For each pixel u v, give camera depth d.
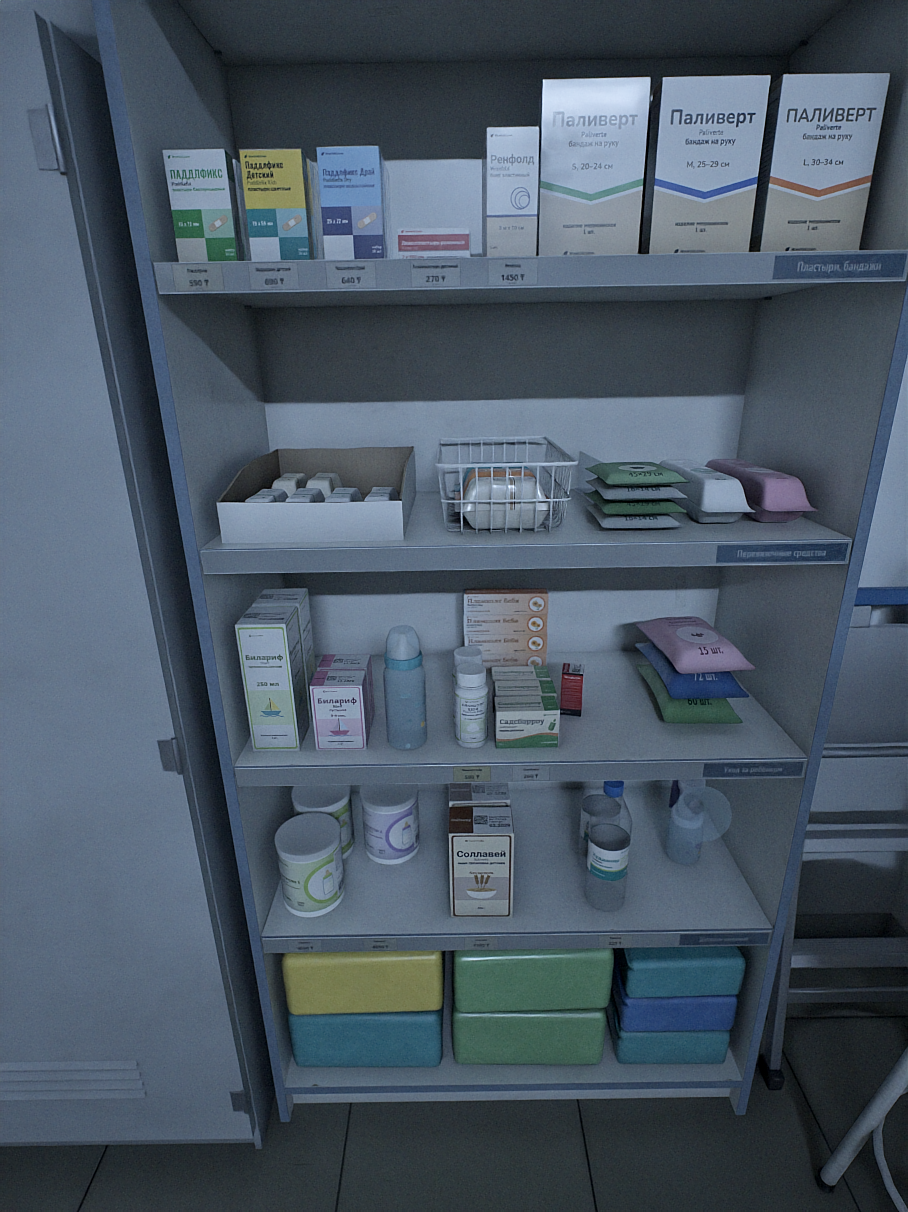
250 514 0.768
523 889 1.042
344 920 0.990
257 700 0.865
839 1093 1.137
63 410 0.640
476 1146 1.070
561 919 0.985
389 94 0.888
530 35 0.808
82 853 0.831
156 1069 0.974
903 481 1.093
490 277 0.652
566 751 0.880
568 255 0.712
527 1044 1.080
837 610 0.788
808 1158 1.046
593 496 0.867
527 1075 1.092
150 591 0.715
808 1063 1.187
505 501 0.770
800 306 0.860
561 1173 1.032
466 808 0.987
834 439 0.788
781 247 0.709
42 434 0.648
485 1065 1.109
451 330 0.994
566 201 0.694
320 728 0.880
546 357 1.008
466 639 1.084
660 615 1.160
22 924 0.873
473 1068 1.104
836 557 0.757
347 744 0.889
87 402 0.637
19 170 0.569
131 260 0.681
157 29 0.671
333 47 0.830
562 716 0.967
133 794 0.800
